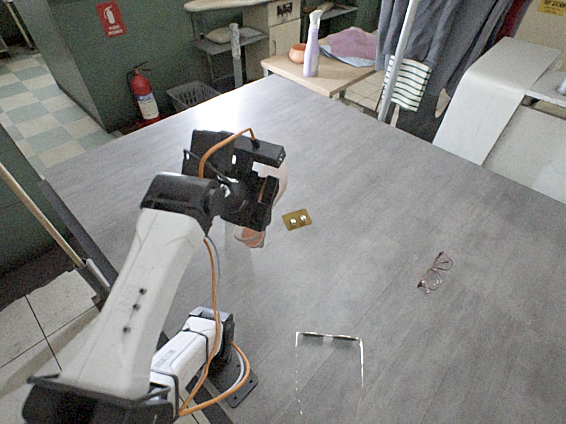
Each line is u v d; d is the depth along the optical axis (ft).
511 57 3.646
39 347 4.947
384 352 2.188
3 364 4.764
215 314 1.761
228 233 2.881
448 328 2.318
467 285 2.572
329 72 5.395
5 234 5.479
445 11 3.582
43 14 7.378
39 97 10.374
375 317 2.362
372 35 6.743
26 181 5.274
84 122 9.412
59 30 7.065
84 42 7.474
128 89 8.794
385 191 3.329
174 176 1.215
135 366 0.913
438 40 3.775
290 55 5.610
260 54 9.957
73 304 5.453
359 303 2.437
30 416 0.823
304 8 10.866
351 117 4.355
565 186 3.502
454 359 2.168
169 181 1.191
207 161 1.313
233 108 4.439
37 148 8.475
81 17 7.181
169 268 1.054
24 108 9.873
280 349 2.183
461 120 3.805
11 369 4.719
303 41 12.557
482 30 3.825
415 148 3.885
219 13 9.547
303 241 2.840
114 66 8.223
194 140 1.345
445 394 2.017
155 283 1.004
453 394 2.019
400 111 7.166
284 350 2.179
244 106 4.486
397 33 4.057
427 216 3.095
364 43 6.396
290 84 5.005
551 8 7.318
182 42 9.195
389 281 2.579
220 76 10.793
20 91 10.620
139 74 8.259
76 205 3.072
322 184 3.379
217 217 3.013
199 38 9.509
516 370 2.129
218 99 4.607
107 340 0.912
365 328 2.302
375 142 3.951
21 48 13.164
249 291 2.483
